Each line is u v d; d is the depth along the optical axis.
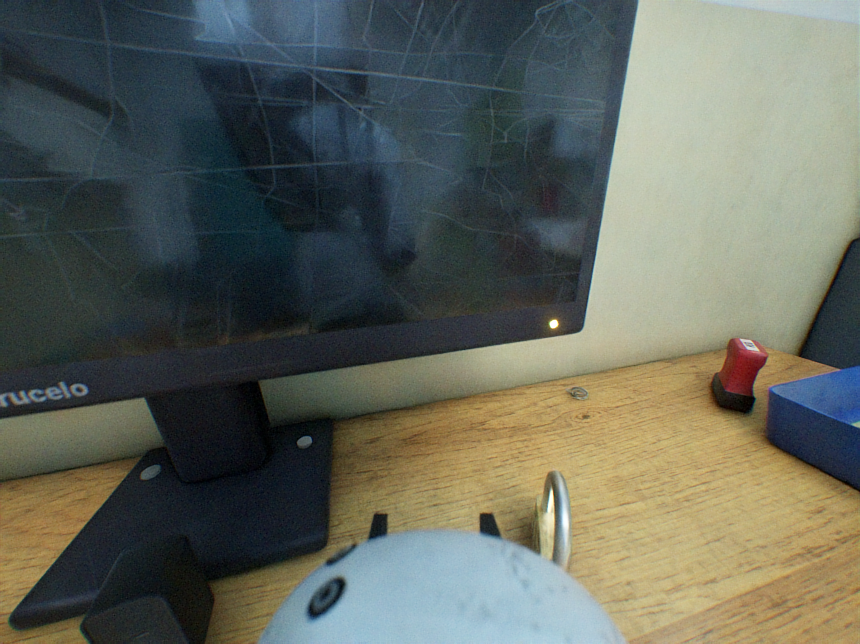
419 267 0.134
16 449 0.276
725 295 0.435
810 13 0.321
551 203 0.139
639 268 0.380
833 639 0.157
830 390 0.300
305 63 0.101
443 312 0.144
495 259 0.141
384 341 0.143
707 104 0.327
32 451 0.280
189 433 0.229
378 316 0.137
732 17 0.301
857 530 0.207
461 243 0.135
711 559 0.194
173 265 0.111
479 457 0.282
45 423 0.275
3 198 0.094
